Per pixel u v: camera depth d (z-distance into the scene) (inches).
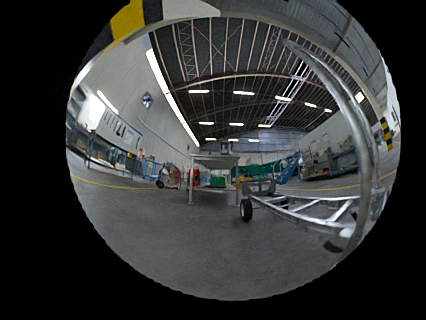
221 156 65.91
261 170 242.28
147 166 189.76
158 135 245.38
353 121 4.24
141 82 146.62
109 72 50.82
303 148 170.12
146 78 159.58
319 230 5.50
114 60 49.40
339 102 5.64
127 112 123.49
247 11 71.30
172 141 341.27
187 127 508.15
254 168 243.35
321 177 114.02
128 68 93.22
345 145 72.26
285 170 202.16
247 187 42.29
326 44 82.69
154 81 194.24
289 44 11.18
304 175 145.58
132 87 123.06
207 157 66.46
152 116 214.24
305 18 54.64
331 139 104.72
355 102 9.11
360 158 3.27
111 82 64.27
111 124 44.40
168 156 307.62
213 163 92.85
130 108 130.62
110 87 65.69
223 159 66.99
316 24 54.83
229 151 77.17
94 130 24.48
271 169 245.08
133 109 140.26
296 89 500.35
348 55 69.15
